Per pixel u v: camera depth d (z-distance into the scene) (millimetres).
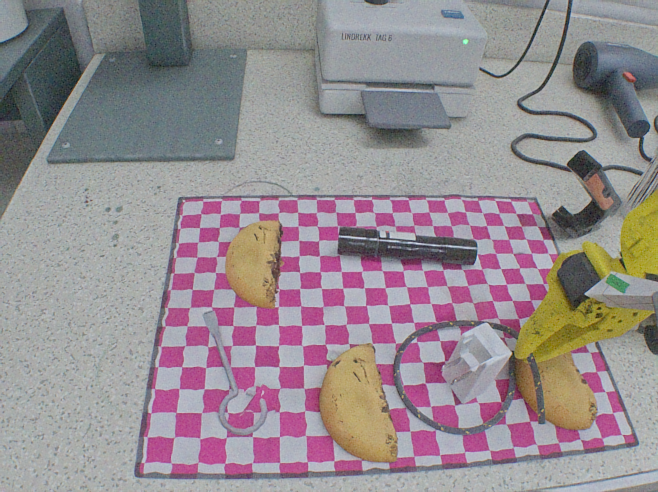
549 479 334
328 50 560
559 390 352
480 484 332
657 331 232
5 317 405
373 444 327
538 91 694
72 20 712
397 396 377
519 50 777
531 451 346
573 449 348
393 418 364
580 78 725
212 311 418
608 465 340
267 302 418
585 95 727
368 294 442
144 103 625
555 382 355
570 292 298
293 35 746
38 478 316
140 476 324
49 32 626
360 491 327
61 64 673
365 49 560
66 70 692
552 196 551
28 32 601
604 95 733
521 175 574
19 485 310
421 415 360
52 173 539
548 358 346
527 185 562
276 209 511
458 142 612
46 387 364
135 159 552
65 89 693
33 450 329
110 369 380
